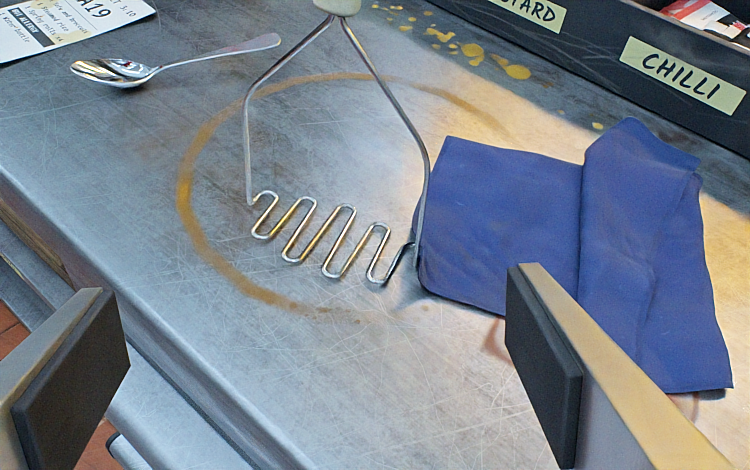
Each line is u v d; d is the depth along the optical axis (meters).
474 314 0.337
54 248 0.381
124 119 0.421
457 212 0.383
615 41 0.457
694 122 0.450
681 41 0.426
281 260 0.351
